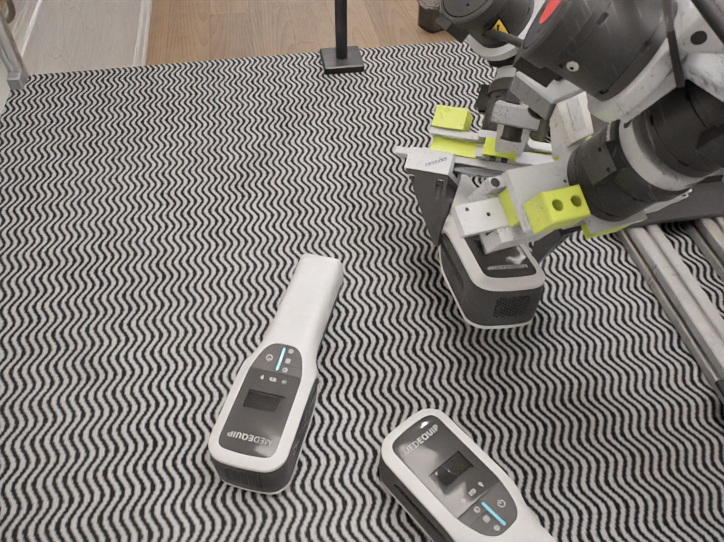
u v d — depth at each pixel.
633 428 0.559
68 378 0.588
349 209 0.747
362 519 0.503
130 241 0.709
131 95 0.905
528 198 0.394
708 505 0.513
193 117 0.870
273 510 0.507
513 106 0.477
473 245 0.545
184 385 0.584
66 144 0.827
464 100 0.904
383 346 0.616
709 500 0.516
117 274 0.675
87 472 0.527
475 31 0.511
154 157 0.810
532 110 0.433
